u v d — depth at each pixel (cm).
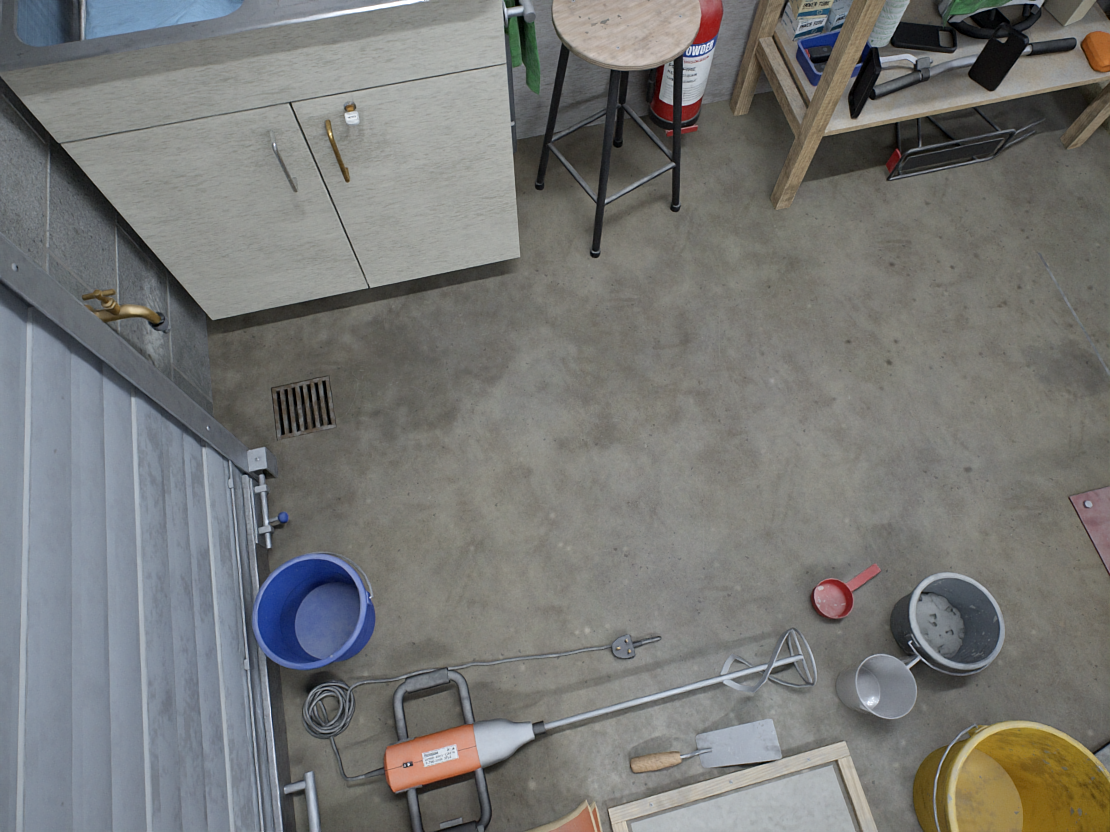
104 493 115.1
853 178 218.0
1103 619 170.6
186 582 133.6
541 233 209.6
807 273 205.4
